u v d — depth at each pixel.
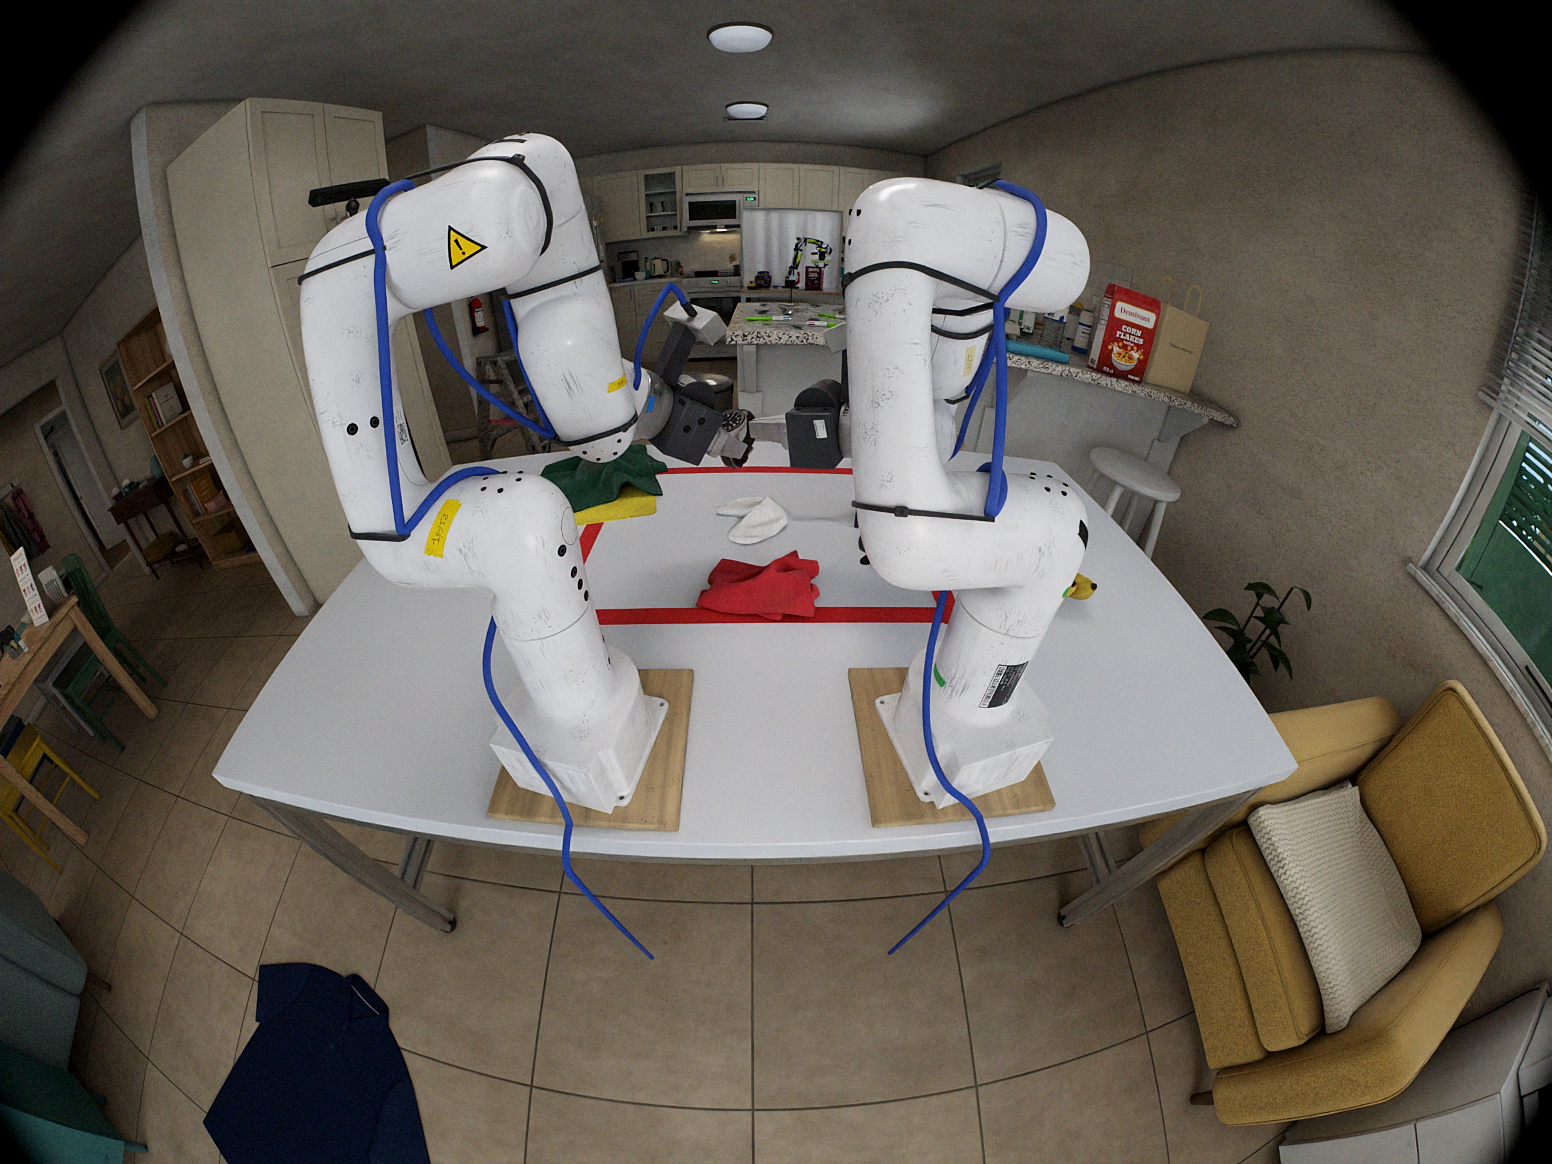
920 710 0.419
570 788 0.404
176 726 1.216
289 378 1.082
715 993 0.878
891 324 0.231
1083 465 1.648
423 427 1.901
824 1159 0.623
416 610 0.650
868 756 0.472
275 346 0.987
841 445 0.502
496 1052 0.734
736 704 0.534
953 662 0.393
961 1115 0.665
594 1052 0.767
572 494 0.874
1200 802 0.449
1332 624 0.888
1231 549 1.321
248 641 1.618
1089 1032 0.747
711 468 0.967
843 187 3.587
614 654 0.464
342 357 0.207
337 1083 0.577
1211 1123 0.498
